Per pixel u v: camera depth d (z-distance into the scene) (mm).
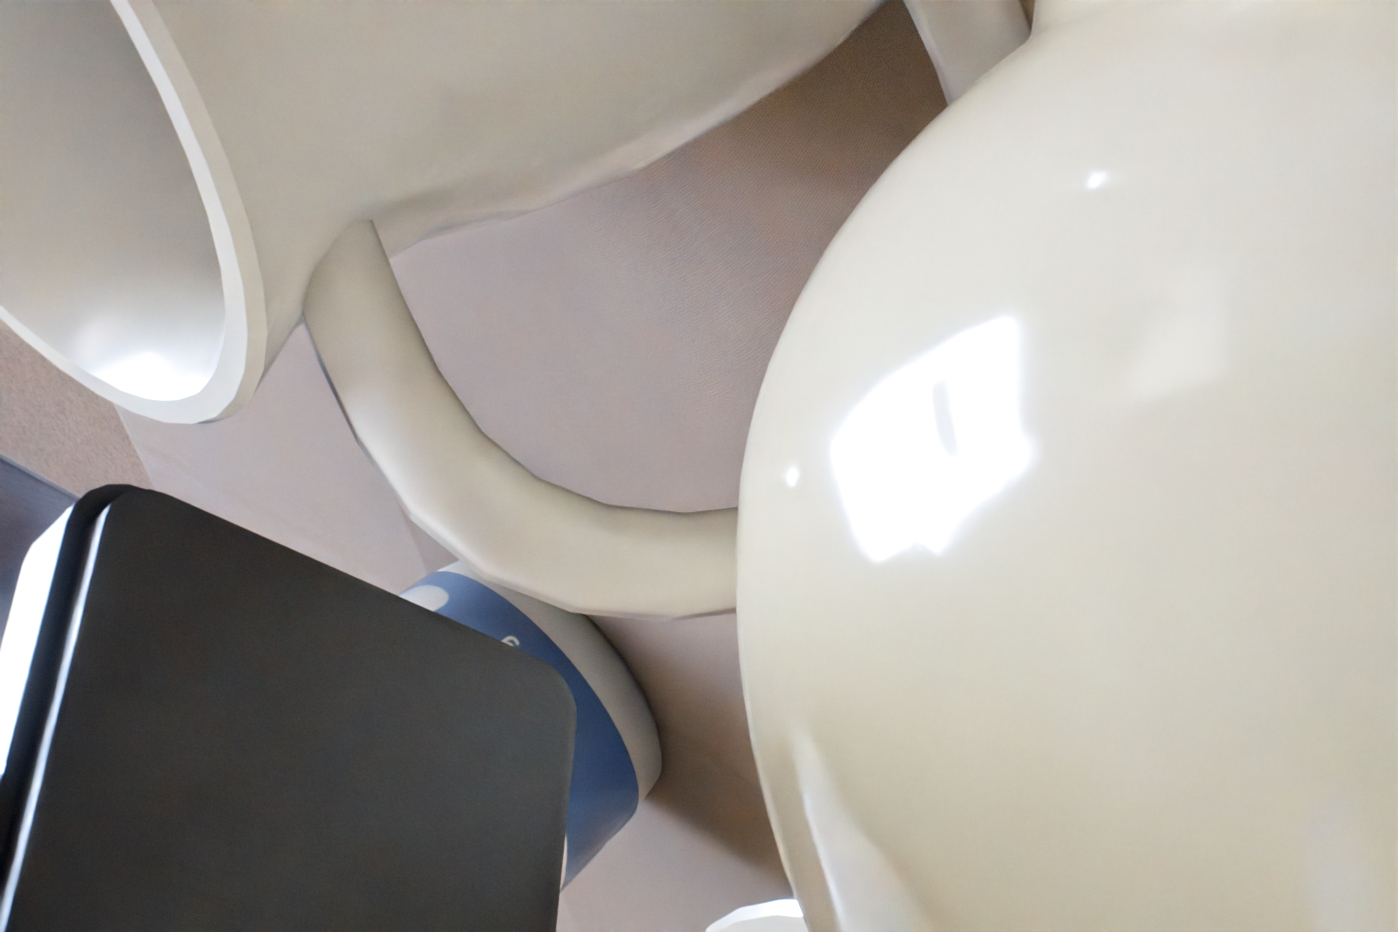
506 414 391
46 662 130
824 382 131
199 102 168
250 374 188
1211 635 106
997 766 115
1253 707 105
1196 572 106
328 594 141
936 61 219
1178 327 110
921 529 119
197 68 167
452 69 186
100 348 212
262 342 184
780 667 133
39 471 1634
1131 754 109
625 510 186
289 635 138
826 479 127
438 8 182
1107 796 110
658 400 355
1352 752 102
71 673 128
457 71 186
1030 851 114
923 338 123
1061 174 121
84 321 214
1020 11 213
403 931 133
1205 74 119
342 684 138
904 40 270
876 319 128
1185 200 113
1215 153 114
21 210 219
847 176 292
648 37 194
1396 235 106
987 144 129
